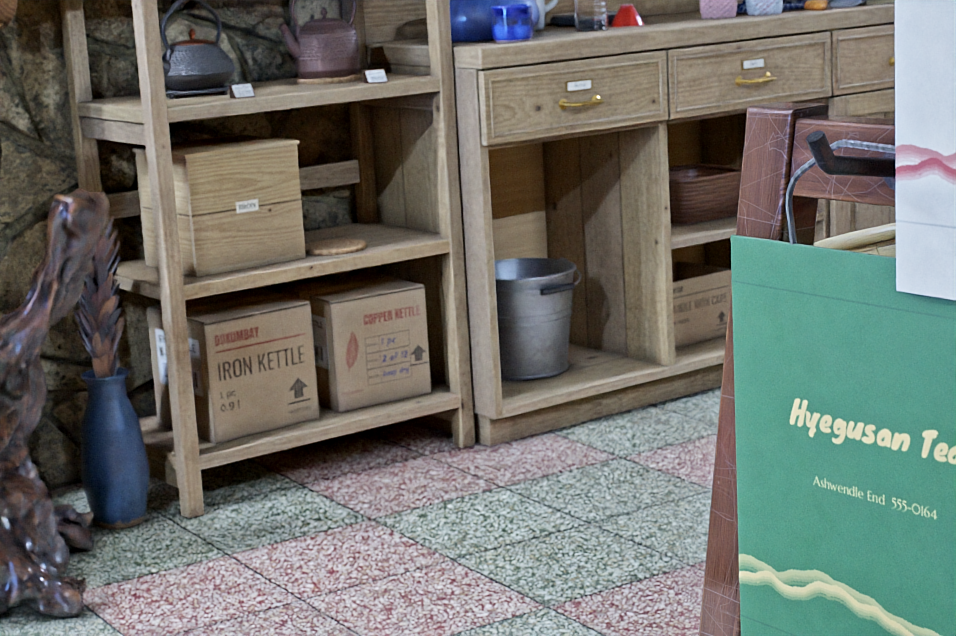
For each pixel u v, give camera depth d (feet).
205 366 11.830
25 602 10.027
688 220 14.193
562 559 10.538
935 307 2.730
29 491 10.303
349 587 10.283
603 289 14.135
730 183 14.298
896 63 2.693
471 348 12.828
